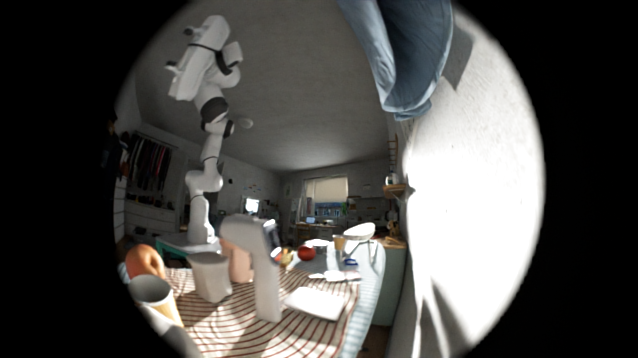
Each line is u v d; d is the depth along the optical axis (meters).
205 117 0.258
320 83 1.291
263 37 0.648
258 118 1.866
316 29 0.639
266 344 0.061
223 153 3.030
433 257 0.231
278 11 0.414
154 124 1.064
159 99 0.682
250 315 0.106
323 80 1.246
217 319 0.070
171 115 1.148
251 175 3.956
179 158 1.898
